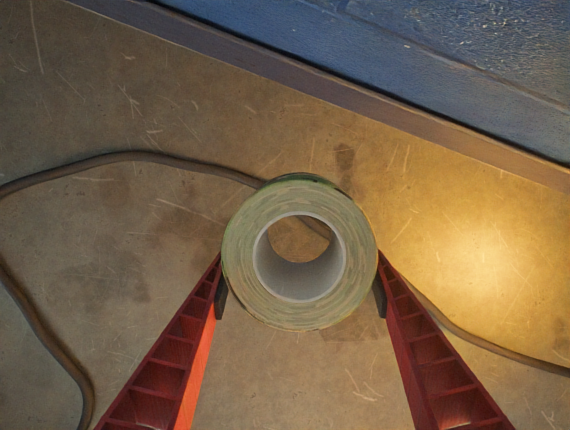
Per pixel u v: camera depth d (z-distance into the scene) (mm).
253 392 381
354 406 392
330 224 141
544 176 351
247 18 253
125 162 349
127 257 357
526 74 196
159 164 352
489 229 388
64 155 344
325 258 180
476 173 381
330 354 385
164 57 344
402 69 246
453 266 388
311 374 385
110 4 297
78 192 348
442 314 384
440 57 211
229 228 142
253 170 361
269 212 141
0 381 357
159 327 366
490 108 259
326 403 389
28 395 361
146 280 361
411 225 380
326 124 363
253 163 360
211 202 360
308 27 233
